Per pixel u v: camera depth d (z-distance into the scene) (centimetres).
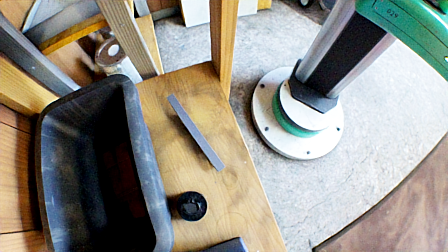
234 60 94.8
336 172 76.7
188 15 96.0
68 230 26.0
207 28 102.7
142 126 30.3
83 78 68.2
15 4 28.3
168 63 93.2
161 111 51.6
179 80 55.2
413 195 71.6
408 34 19.4
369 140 82.5
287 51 98.8
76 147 37.9
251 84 90.2
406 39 20.4
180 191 44.7
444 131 87.0
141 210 37.5
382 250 62.6
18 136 28.9
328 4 94.7
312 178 75.7
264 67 94.0
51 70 39.4
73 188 32.3
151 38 86.7
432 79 103.7
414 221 66.5
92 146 44.4
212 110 52.2
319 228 68.3
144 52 50.9
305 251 65.0
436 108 93.4
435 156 79.6
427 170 76.4
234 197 44.6
